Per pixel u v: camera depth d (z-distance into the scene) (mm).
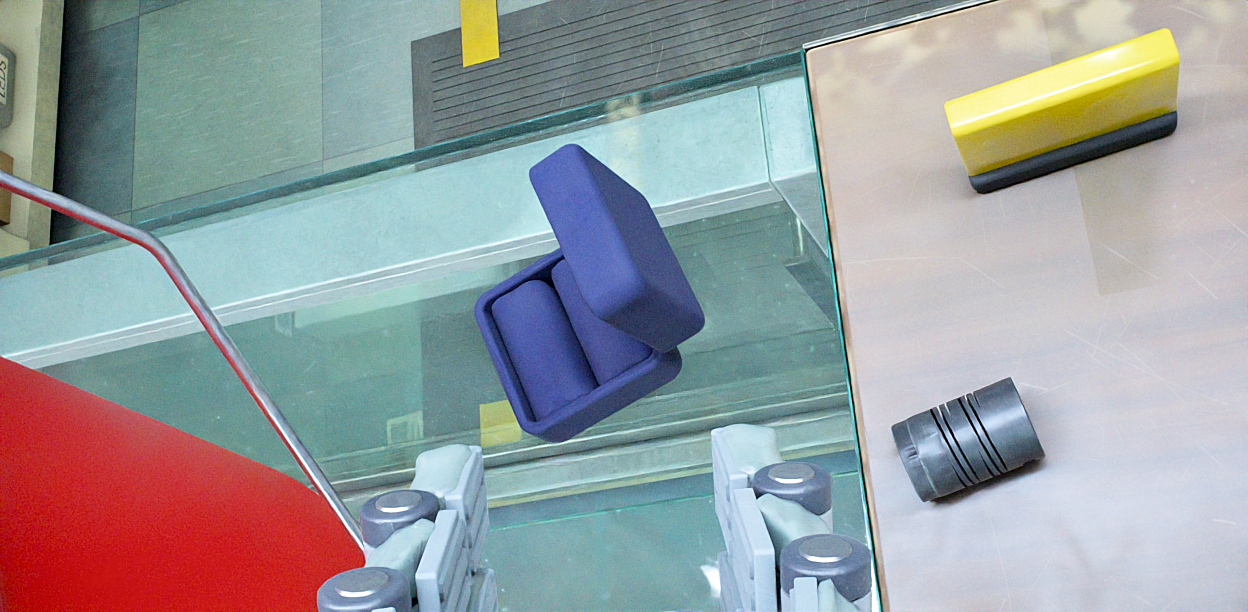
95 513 307
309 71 1756
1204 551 374
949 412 398
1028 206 419
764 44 1519
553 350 442
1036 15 435
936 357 416
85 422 340
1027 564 390
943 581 397
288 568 381
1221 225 396
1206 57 411
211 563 342
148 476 344
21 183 326
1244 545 371
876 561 407
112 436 347
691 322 409
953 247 424
